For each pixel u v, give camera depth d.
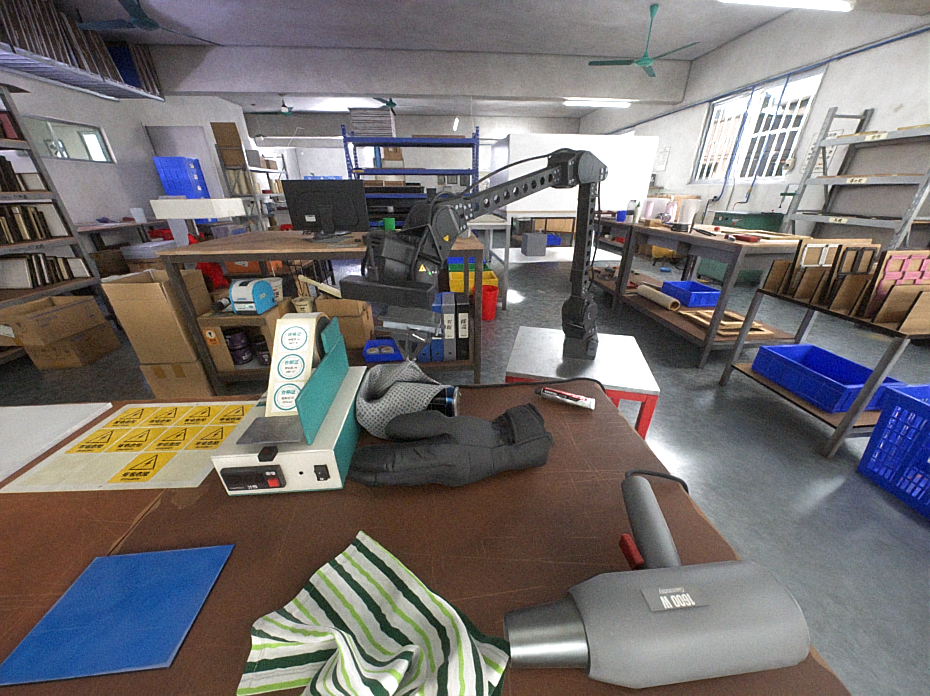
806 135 3.718
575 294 0.923
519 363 0.978
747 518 1.215
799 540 1.135
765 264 1.984
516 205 4.120
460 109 8.640
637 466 0.482
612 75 5.336
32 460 0.490
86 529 0.389
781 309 3.398
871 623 0.909
